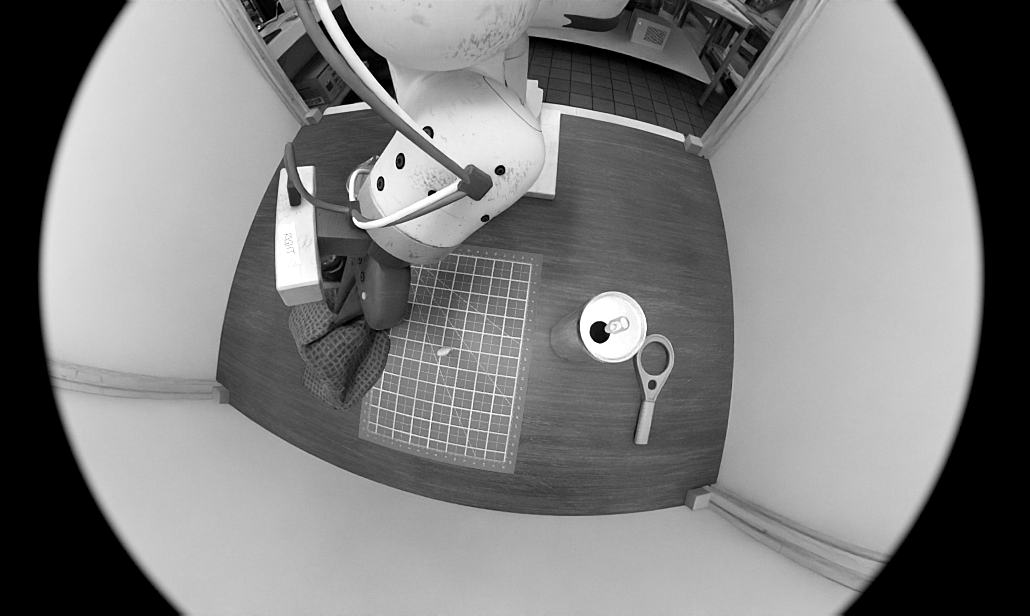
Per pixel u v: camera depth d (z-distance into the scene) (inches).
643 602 4.03
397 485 11.29
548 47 69.79
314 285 4.68
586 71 65.75
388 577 4.81
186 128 7.32
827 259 6.95
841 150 5.34
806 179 8.01
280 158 17.36
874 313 4.06
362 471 11.41
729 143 14.43
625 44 58.76
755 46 38.51
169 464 3.23
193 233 10.17
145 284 6.35
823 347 6.65
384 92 2.79
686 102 63.82
